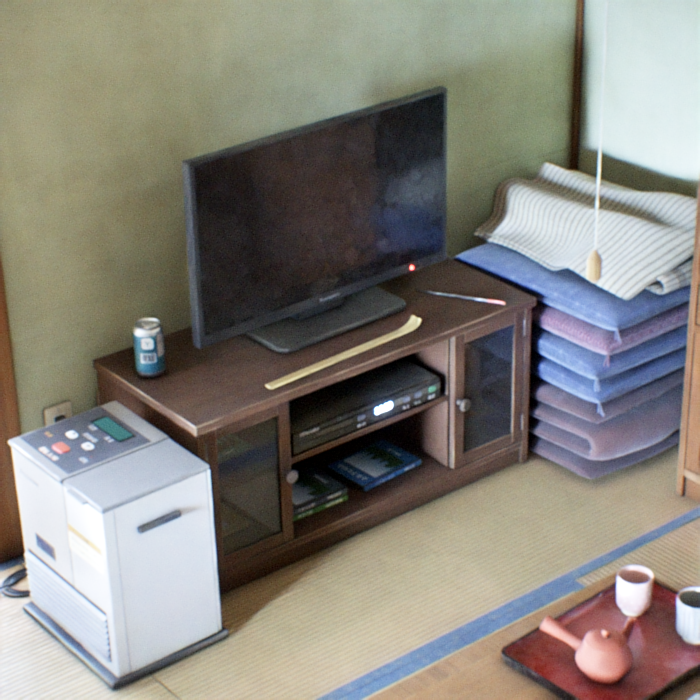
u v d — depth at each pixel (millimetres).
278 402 4231
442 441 4721
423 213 4647
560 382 4764
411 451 4814
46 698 4015
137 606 4000
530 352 4861
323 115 4682
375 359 4385
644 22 4964
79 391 4493
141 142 4354
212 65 4407
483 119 5052
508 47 5017
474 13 4892
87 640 4101
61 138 4208
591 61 5169
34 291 4307
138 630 4027
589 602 3499
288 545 4430
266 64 4509
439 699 3266
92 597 4017
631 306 4587
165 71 4327
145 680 4067
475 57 4951
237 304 4345
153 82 4316
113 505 3856
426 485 4674
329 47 4617
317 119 4674
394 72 4785
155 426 4268
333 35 4612
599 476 4772
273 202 4309
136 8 4215
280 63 4536
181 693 4022
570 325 4680
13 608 4329
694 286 4460
